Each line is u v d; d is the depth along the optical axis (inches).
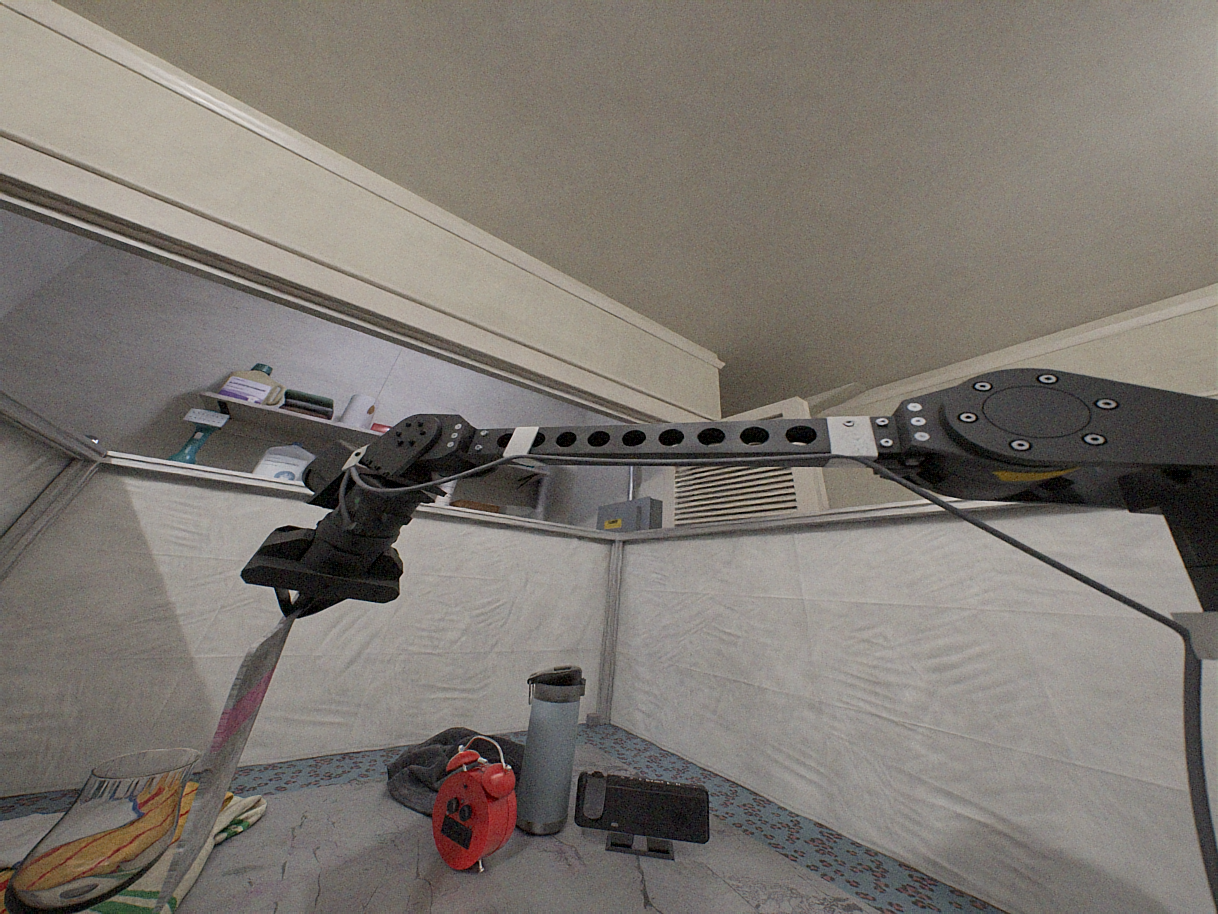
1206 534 7.07
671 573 44.38
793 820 25.97
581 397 55.20
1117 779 18.31
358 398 68.71
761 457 9.59
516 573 44.45
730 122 40.85
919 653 25.40
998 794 20.68
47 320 55.55
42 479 26.61
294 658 31.71
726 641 36.04
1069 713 20.04
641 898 18.40
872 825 23.90
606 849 21.61
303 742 30.16
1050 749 20.00
